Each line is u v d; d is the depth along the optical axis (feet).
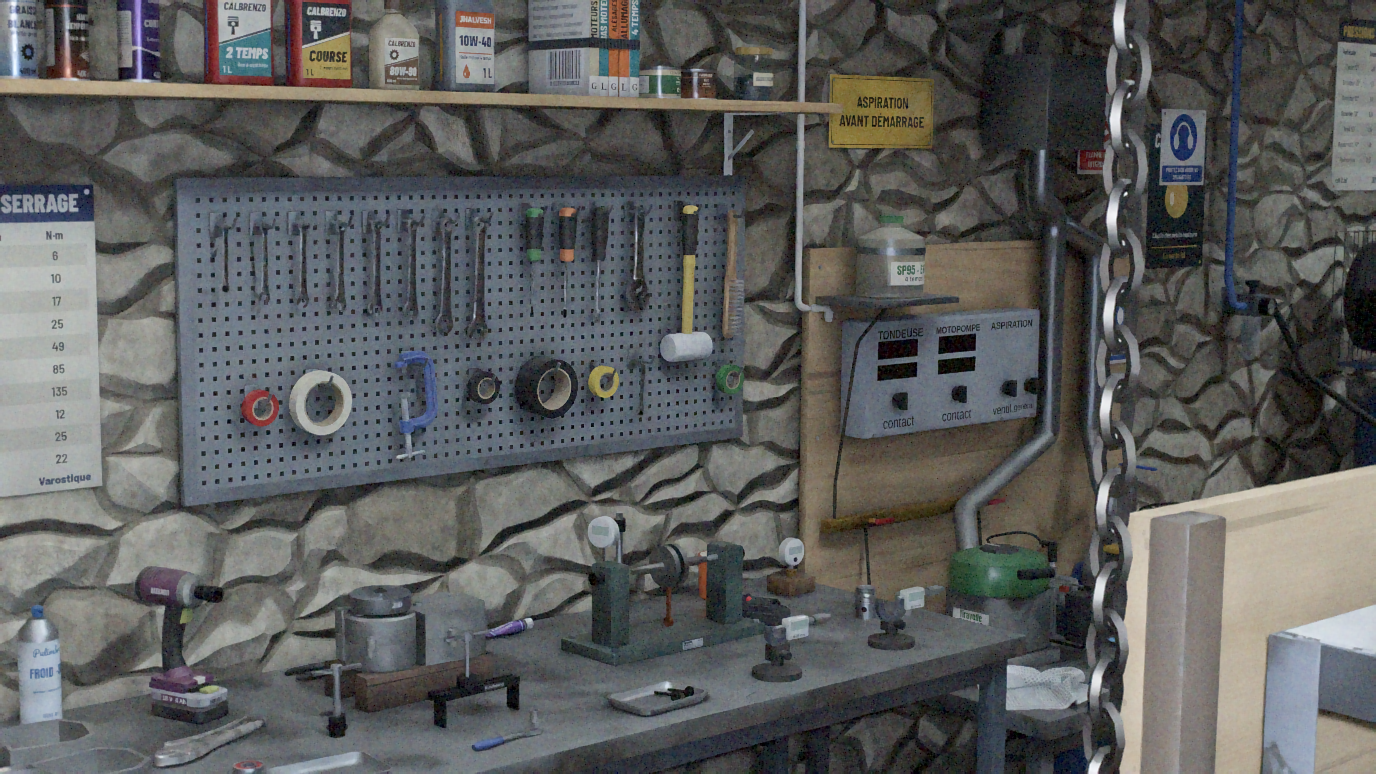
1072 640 13.759
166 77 10.519
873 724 14.864
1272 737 3.839
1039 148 14.552
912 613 12.777
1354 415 19.127
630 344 12.792
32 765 9.077
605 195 12.527
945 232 14.841
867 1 14.029
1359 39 18.485
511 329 12.139
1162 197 16.640
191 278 10.666
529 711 10.531
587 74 11.584
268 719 10.337
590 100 11.529
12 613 10.248
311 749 9.832
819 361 13.917
